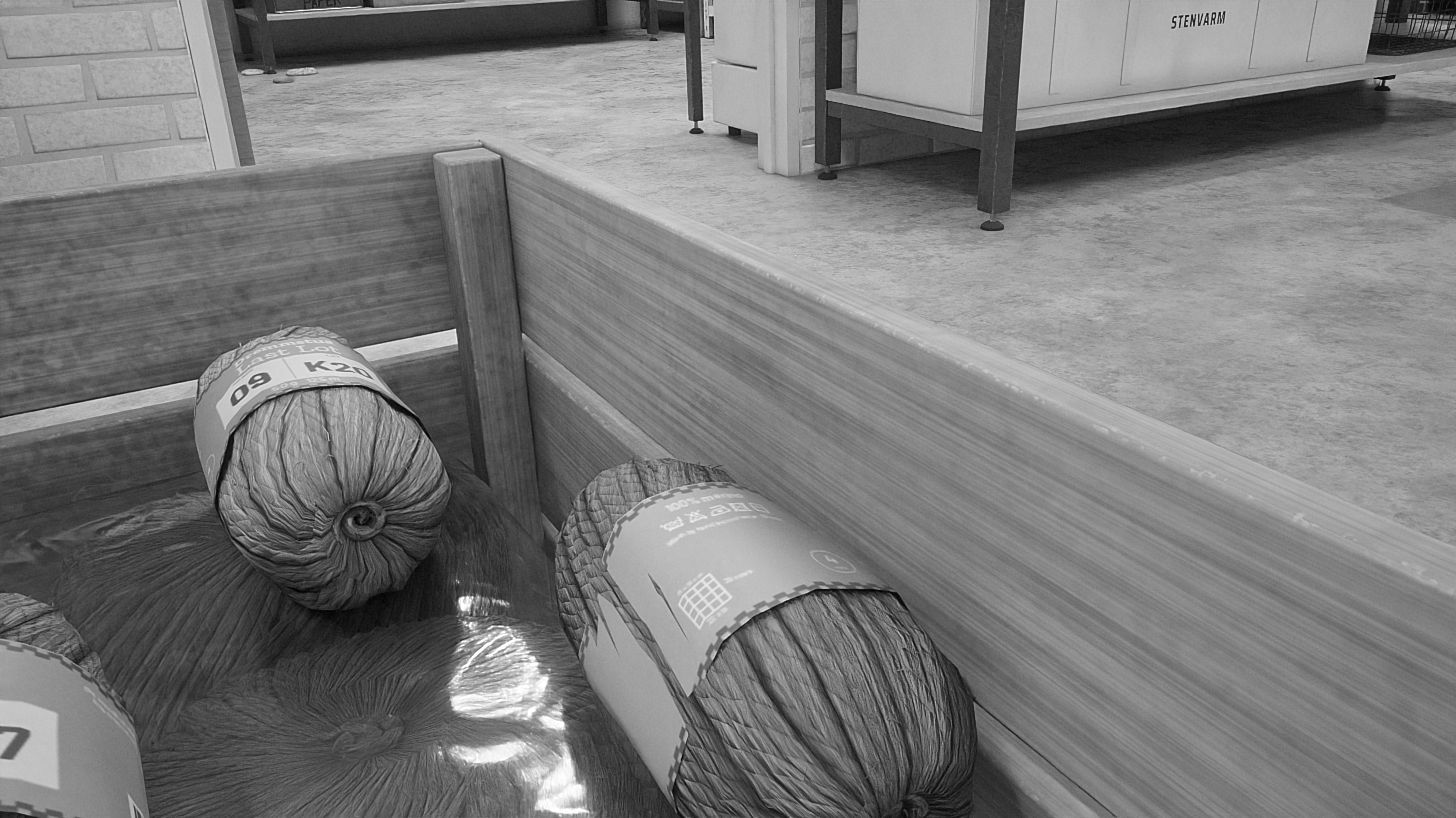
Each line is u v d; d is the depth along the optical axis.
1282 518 0.174
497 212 0.473
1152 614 0.203
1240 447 1.114
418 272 0.490
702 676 0.244
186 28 1.694
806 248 1.821
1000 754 0.258
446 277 0.497
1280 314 1.467
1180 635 0.198
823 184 2.246
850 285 1.634
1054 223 1.919
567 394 0.464
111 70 1.664
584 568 0.295
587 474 0.464
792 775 0.221
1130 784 0.218
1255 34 2.129
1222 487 0.183
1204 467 0.187
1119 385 1.266
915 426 0.254
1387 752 0.167
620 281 0.386
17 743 0.207
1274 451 1.104
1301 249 1.735
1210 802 0.201
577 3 5.356
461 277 0.477
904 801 0.239
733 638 0.241
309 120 3.189
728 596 0.250
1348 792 0.175
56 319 0.426
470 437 0.527
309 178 0.454
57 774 0.206
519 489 0.524
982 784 0.262
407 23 5.006
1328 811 0.179
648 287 0.367
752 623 0.244
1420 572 0.157
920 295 1.582
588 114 3.142
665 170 2.415
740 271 0.309
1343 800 0.176
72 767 0.211
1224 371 1.295
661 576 0.264
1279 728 0.184
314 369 0.370
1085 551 0.214
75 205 0.417
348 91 3.729
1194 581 0.192
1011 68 1.780
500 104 3.363
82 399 0.440
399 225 0.479
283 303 0.466
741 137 2.748
